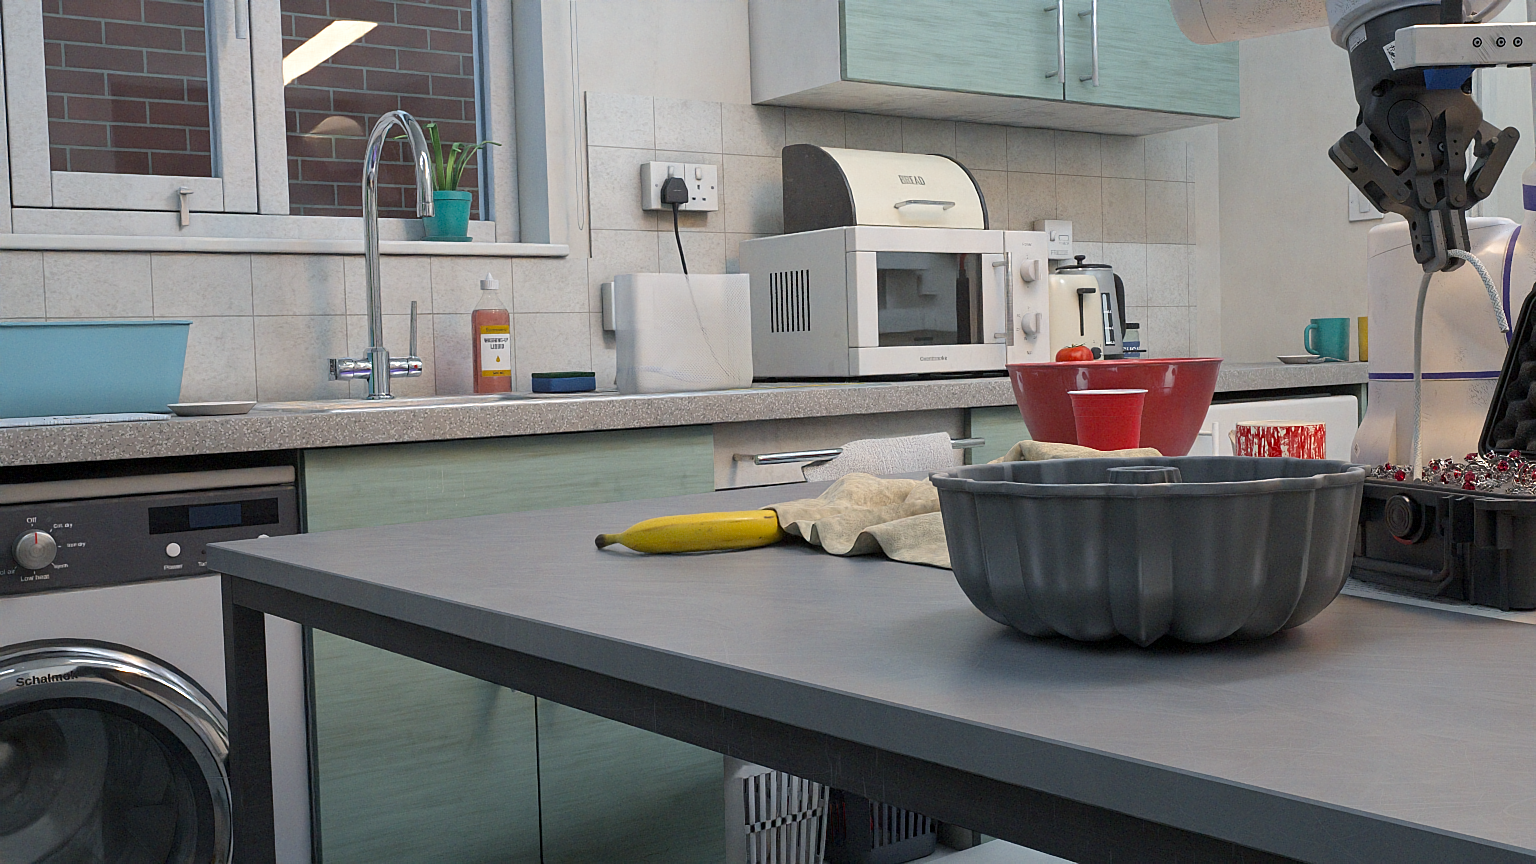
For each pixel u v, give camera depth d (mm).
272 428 1809
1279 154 3613
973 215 2859
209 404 1890
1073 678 801
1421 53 958
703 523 1335
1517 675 777
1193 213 3696
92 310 2259
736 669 857
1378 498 1053
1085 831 679
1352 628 914
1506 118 4519
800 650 897
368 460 1898
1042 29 2978
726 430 2233
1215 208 3756
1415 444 1083
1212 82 3278
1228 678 790
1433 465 1046
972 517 898
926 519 1281
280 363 2422
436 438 1929
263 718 1536
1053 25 2995
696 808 2193
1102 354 2940
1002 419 2528
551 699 1038
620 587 1163
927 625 966
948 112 3121
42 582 1695
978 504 875
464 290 2601
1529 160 4599
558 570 1266
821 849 2391
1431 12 1016
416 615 1170
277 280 2416
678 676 901
